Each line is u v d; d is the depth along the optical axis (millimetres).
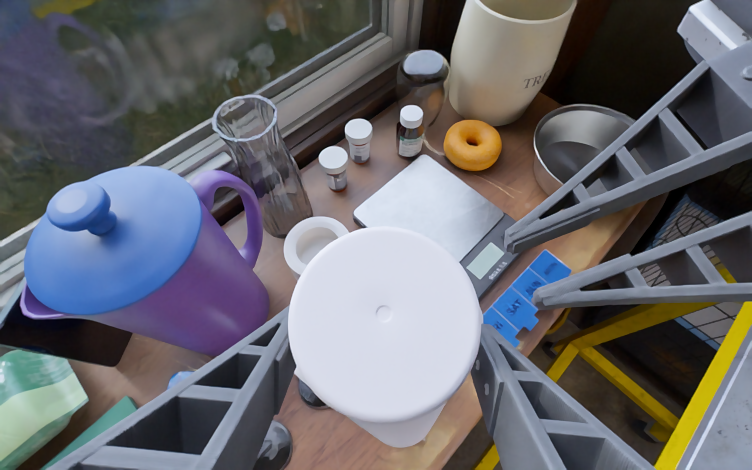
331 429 409
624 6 1371
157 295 260
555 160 594
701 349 1237
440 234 510
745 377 403
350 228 536
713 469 361
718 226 87
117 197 273
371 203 535
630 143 104
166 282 257
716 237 87
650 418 1146
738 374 405
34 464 393
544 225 101
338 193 567
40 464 393
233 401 64
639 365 1229
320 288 84
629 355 1215
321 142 600
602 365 1030
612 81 1571
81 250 251
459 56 561
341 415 416
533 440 61
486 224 518
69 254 251
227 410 64
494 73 534
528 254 515
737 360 419
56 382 405
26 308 250
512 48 498
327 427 410
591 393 1181
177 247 264
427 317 81
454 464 1087
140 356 448
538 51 502
